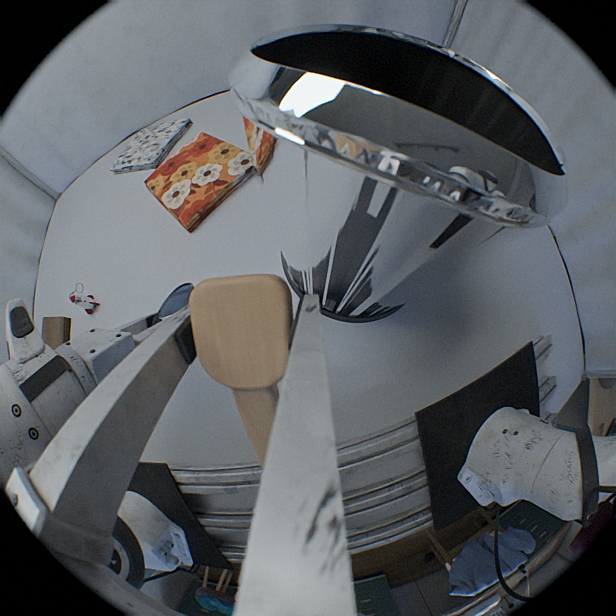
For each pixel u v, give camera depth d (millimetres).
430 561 787
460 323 335
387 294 177
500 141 116
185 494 261
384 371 319
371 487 270
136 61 198
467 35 219
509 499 147
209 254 353
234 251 354
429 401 309
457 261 101
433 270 116
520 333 332
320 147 60
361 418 305
